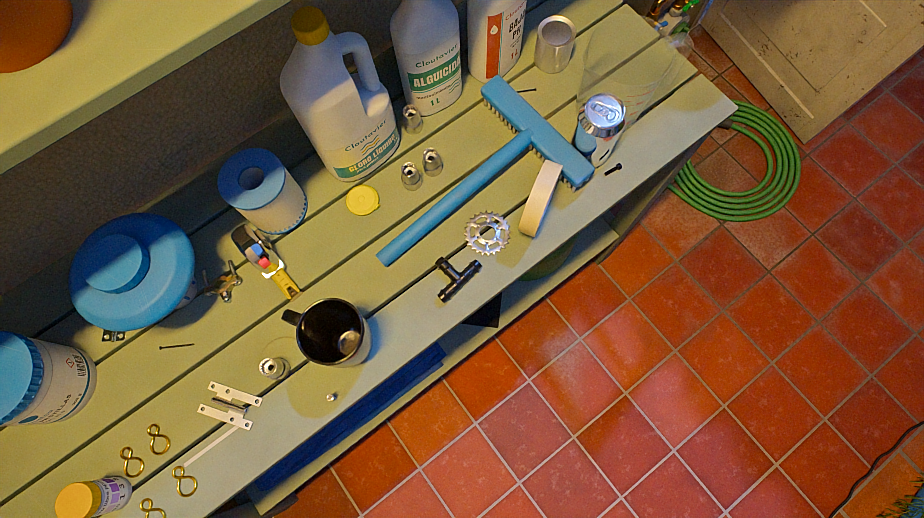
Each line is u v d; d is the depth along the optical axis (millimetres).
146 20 408
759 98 1780
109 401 725
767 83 1724
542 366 1532
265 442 705
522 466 1453
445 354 1277
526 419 1489
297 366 739
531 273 1260
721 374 1515
